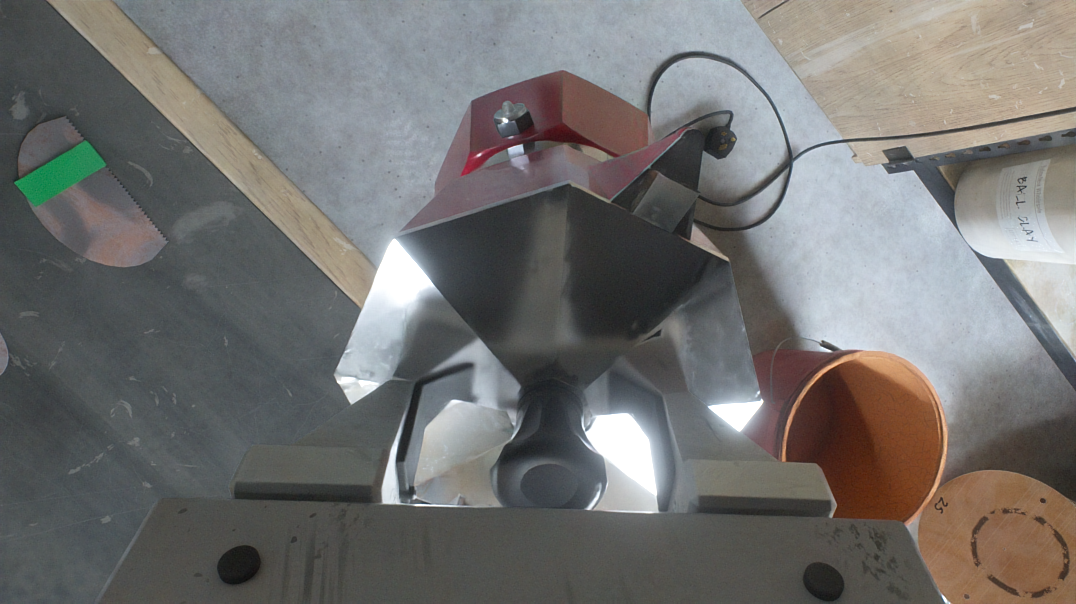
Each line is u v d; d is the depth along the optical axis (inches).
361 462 5.30
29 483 17.17
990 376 63.44
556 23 51.13
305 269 18.64
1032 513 57.79
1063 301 58.91
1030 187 48.50
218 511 4.67
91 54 17.10
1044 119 41.26
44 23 16.82
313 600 4.18
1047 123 41.31
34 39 16.78
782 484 5.32
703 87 54.53
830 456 57.33
